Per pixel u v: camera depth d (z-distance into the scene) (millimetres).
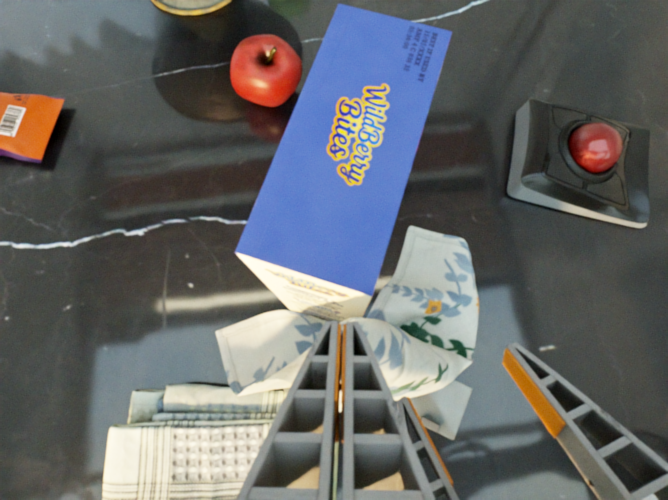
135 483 297
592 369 341
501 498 314
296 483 110
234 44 442
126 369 344
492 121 412
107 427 331
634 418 330
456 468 321
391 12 453
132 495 294
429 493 88
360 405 115
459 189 390
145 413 321
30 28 451
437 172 396
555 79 426
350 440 100
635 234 376
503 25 447
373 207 171
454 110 416
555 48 438
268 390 324
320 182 174
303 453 103
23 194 392
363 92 187
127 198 390
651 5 455
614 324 352
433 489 144
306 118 184
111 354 348
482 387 338
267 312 357
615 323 352
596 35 443
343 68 191
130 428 304
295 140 180
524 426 329
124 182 395
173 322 355
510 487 316
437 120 412
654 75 427
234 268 369
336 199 172
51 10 458
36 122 399
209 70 432
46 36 448
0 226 382
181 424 311
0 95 398
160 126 413
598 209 368
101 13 456
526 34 444
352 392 115
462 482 318
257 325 351
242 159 401
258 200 173
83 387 340
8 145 384
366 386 132
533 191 367
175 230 380
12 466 322
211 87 426
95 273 368
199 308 359
